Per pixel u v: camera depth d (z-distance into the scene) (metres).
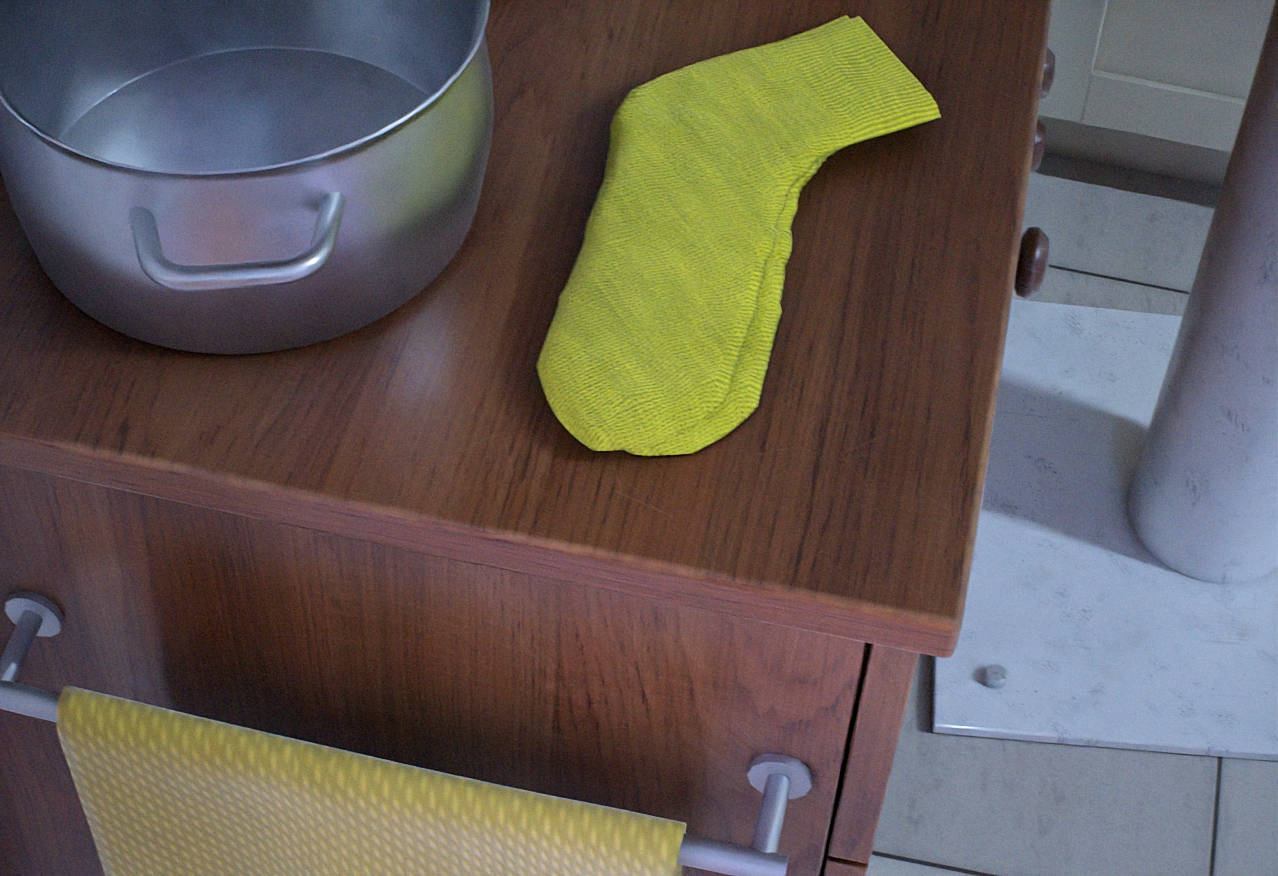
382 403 0.814
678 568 0.768
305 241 0.780
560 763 0.898
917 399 0.825
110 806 0.902
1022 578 1.837
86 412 0.806
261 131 0.904
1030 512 1.885
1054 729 1.736
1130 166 2.208
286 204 0.767
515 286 0.857
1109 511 1.889
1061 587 1.832
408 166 0.788
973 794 1.709
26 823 1.052
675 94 0.912
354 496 0.784
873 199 0.898
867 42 0.941
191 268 0.741
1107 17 2.007
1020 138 0.928
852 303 0.857
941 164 0.914
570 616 0.821
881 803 0.871
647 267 0.843
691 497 0.789
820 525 0.782
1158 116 2.067
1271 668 1.782
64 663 0.931
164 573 0.862
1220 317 1.651
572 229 0.879
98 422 0.803
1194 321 1.693
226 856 0.923
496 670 0.858
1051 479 1.911
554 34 0.962
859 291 0.862
